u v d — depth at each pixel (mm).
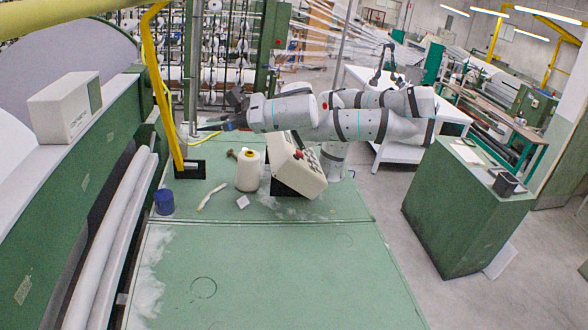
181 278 782
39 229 394
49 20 221
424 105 800
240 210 1083
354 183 1357
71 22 1318
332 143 1250
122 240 636
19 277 320
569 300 1764
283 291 807
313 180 1112
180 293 738
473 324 1631
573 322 1559
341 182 1343
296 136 942
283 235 1007
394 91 911
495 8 9613
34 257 370
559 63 7040
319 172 1171
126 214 713
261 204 1132
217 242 930
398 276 902
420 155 3286
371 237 1054
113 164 774
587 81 2074
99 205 1177
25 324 311
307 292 815
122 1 401
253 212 1085
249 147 1493
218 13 9692
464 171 1865
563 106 2411
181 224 968
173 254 851
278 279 842
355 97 1019
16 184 370
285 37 3571
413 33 11188
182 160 1128
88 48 1244
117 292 1437
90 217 1101
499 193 1570
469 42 11480
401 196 2906
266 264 886
